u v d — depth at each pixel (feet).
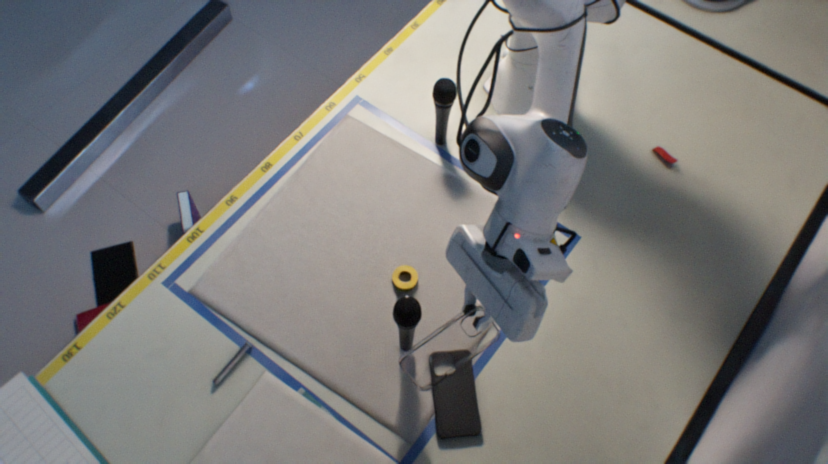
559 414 4.009
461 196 4.673
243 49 8.711
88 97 8.320
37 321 6.999
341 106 5.015
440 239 4.520
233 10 9.015
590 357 4.171
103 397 4.010
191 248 4.465
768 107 5.076
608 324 4.271
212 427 3.942
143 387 4.041
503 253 3.130
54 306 7.077
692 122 5.001
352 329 4.223
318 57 8.670
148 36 8.784
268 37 8.810
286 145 4.847
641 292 4.374
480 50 5.285
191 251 4.455
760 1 5.667
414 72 5.173
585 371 4.130
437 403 3.977
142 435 3.915
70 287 7.176
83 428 3.927
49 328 6.967
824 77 5.303
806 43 5.462
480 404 4.028
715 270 4.454
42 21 8.872
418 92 5.086
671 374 4.131
